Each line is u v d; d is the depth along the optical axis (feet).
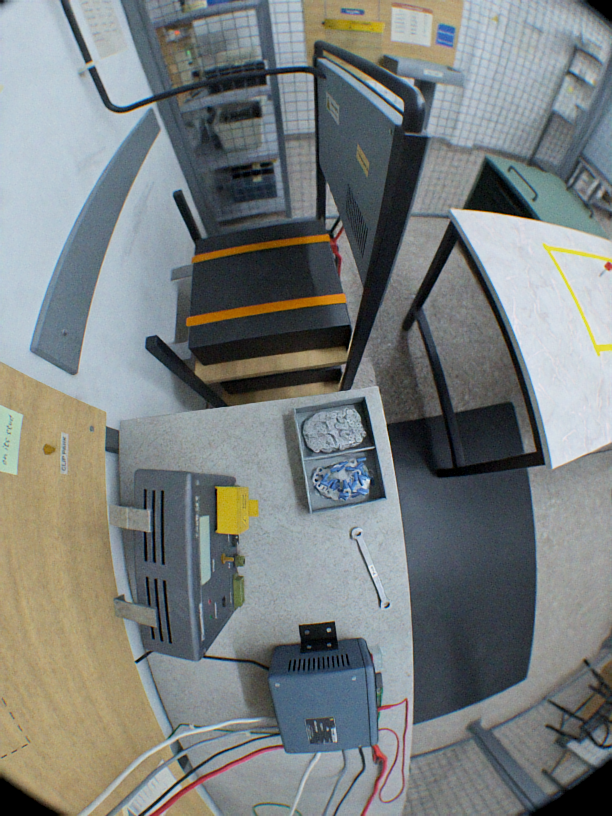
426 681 2.807
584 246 2.257
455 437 3.381
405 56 1.955
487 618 3.072
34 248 1.123
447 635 3.076
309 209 5.727
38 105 0.727
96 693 0.651
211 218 4.750
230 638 1.265
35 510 0.841
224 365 2.967
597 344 1.850
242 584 1.327
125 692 0.825
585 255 2.206
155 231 2.833
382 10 1.276
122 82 1.540
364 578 1.348
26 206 0.982
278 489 1.532
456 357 4.462
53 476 1.003
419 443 4.073
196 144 4.395
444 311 4.742
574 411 1.693
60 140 1.081
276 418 1.654
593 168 2.538
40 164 0.984
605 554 2.978
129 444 1.656
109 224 1.821
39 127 0.838
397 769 0.743
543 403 1.742
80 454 1.226
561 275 2.107
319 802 0.604
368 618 1.268
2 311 0.941
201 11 1.337
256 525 1.477
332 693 0.853
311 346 2.864
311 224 2.964
